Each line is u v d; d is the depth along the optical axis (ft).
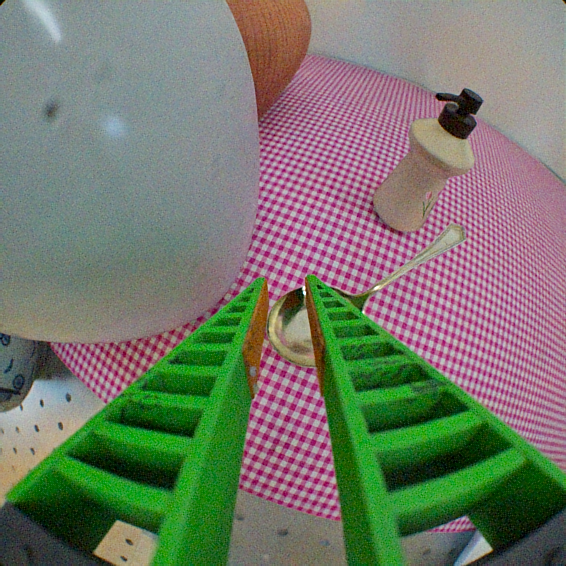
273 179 0.938
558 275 0.808
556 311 0.747
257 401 0.692
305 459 0.632
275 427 0.666
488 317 0.755
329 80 1.225
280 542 0.525
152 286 0.253
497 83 0.889
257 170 0.376
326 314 0.240
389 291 0.793
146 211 0.179
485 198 0.937
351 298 0.438
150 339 0.747
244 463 0.627
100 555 0.416
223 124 0.205
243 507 0.575
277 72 0.634
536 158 1.129
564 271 0.816
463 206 0.913
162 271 0.249
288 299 0.396
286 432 0.661
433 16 0.725
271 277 0.811
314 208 0.892
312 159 0.973
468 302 0.776
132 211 0.167
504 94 0.922
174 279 0.281
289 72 0.685
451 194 0.932
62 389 0.675
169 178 0.180
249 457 0.634
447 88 1.187
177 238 0.235
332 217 0.880
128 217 0.167
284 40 0.514
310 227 0.867
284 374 0.717
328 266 0.821
